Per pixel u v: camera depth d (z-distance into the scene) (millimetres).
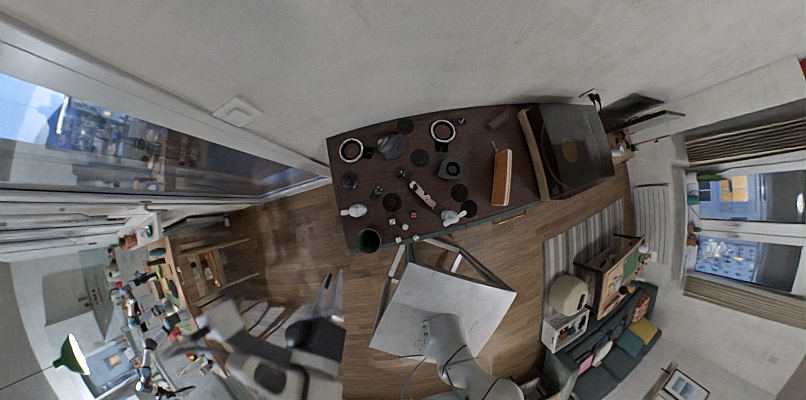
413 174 549
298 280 1320
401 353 519
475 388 222
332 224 1339
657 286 738
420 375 1275
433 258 1328
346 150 552
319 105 365
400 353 519
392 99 433
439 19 195
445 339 410
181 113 152
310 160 690
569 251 1316
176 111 140
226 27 94
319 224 1339
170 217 635
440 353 367
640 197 1112
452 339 402
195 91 145
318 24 160
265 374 71
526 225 1335
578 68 300
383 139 498
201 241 1328
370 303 1314
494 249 1329
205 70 127
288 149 523
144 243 435
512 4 152
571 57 260
